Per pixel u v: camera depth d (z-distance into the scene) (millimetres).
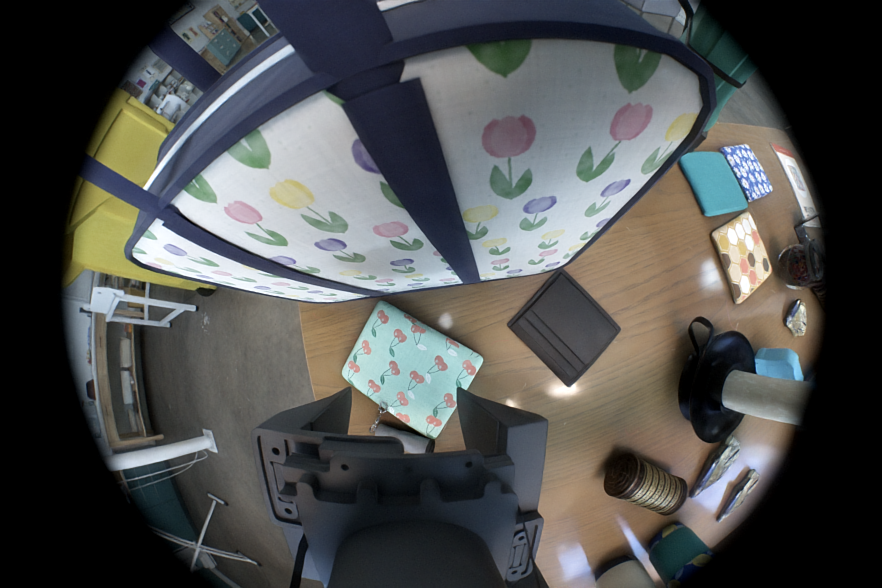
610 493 165
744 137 202
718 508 122
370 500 55
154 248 73
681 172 234
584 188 82
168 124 525
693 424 155
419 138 53
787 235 159
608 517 181
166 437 1425
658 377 206
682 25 1036
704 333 198
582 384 226
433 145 55
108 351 1241
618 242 242
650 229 235
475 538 54
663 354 209
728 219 206
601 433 210
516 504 61
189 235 70
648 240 234
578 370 225
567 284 241
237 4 2943
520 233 125
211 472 1187
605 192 87
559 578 167
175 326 1536
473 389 249
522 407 235
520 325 247
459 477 66
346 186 67
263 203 66
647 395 206
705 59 53
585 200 93
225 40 2833
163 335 1603
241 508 1073
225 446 1182
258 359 1210
